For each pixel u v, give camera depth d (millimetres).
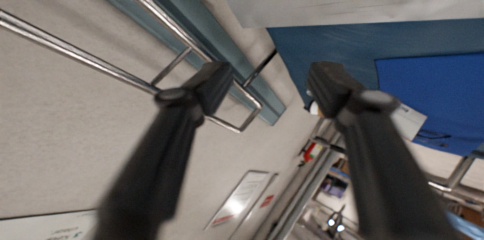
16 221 298
